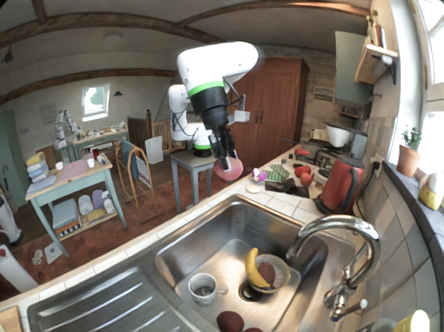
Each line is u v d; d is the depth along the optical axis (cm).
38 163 74.1
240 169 44.6
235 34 179.9
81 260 96.3
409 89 22.8
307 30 109.9
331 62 148.5
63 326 8.9
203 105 36.1
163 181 253.9
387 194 32.1
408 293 6.8
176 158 117.1
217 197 61.0
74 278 21.1
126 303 21.4
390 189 30.8
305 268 45.0
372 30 25.5
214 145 37.2
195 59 32.2
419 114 22.7
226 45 33.7
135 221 162.3
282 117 186.1
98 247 117.2
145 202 197.7
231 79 46.2
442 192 8.3
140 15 105.3
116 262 29.9
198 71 33.2
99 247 117.6
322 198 53.6
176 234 41.9
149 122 308.7
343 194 45.0
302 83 169.0
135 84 312.2
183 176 273.6
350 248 34.6
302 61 143.4
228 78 45.6
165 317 20.8
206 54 32.4
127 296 23.0
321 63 158.7
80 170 102.9
